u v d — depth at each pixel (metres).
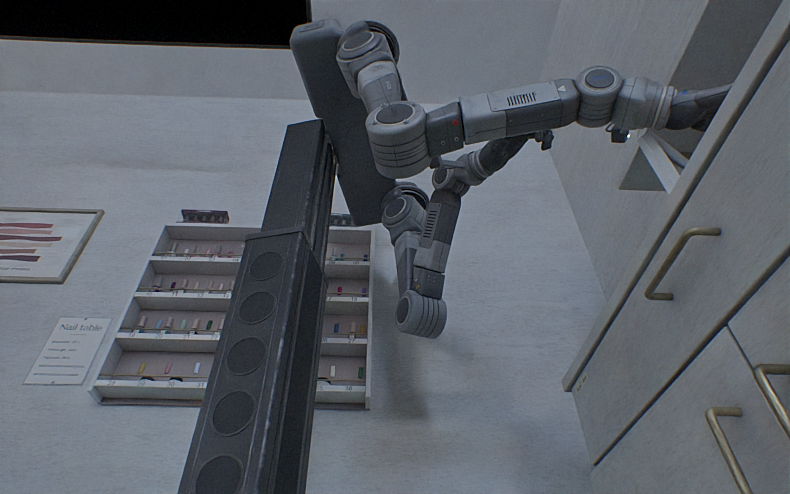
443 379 1.332
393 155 0.716
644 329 0.655
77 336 1.379
